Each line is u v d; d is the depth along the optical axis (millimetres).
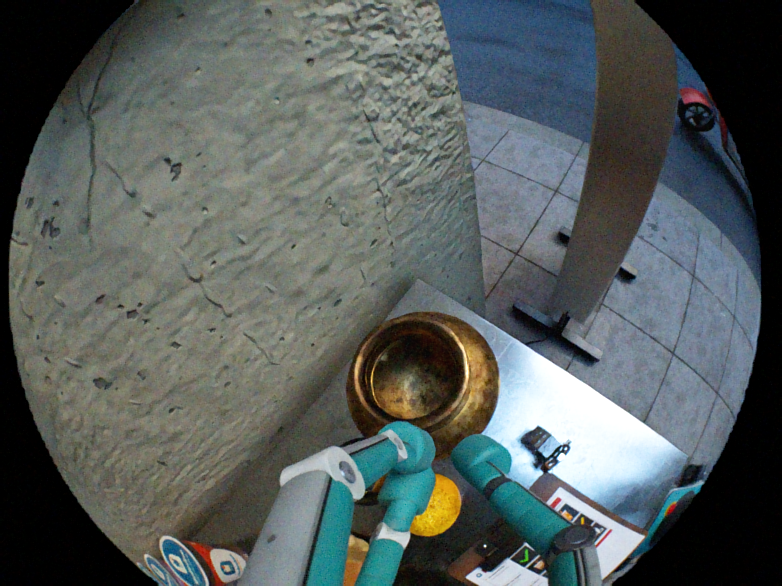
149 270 185
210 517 377
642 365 905
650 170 316
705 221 1000
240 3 128
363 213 326
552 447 248
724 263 870
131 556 211
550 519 72
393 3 205
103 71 86
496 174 1479
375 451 89
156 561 200
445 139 363
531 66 1878
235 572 254
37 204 86
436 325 272
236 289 254
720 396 645
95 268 148
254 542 319
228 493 385
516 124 1609
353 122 257
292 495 52
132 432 215
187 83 142
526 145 1517
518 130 1583
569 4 2689
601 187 419
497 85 1833
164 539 225
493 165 1510
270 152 216
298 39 177
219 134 179
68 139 91
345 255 338
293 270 294
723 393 638
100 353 170
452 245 515
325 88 218
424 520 269
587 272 608
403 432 132
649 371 883
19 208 62
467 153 414
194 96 151
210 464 325
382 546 100
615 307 1039
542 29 2212
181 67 132
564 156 1421
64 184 104
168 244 189
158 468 256
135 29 83
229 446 339
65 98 65
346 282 361
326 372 423
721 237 923
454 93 329
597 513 232
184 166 172
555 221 1278
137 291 183
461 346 258
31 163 60
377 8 199
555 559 53
